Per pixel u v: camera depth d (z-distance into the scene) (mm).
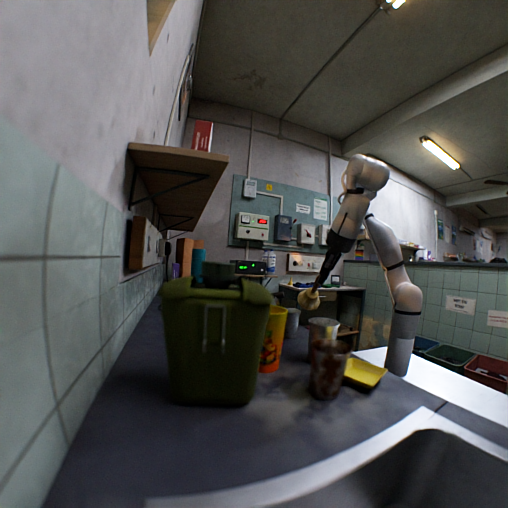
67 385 163
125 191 410
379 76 1453
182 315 259
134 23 209
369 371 364
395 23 897
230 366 264
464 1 522
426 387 486
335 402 281
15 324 101
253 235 2113
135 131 396
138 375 316
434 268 1518
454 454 148
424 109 1472
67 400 157
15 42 59
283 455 181
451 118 1654
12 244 100
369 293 2235
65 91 132
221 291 274
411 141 2330
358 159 427
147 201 682
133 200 490
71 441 143
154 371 340
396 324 613
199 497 121
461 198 3499
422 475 169
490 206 3697
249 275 1908
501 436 127
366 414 244
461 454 141
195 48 1151
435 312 1461
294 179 2448
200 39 1279
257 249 2287
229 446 193
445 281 1407
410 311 584
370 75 1471
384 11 815
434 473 158
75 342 195
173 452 172
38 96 101
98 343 268
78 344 202
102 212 272
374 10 852
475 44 764
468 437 147
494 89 898
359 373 362
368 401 275
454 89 1144
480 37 691
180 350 255
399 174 3193
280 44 1316
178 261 1627
